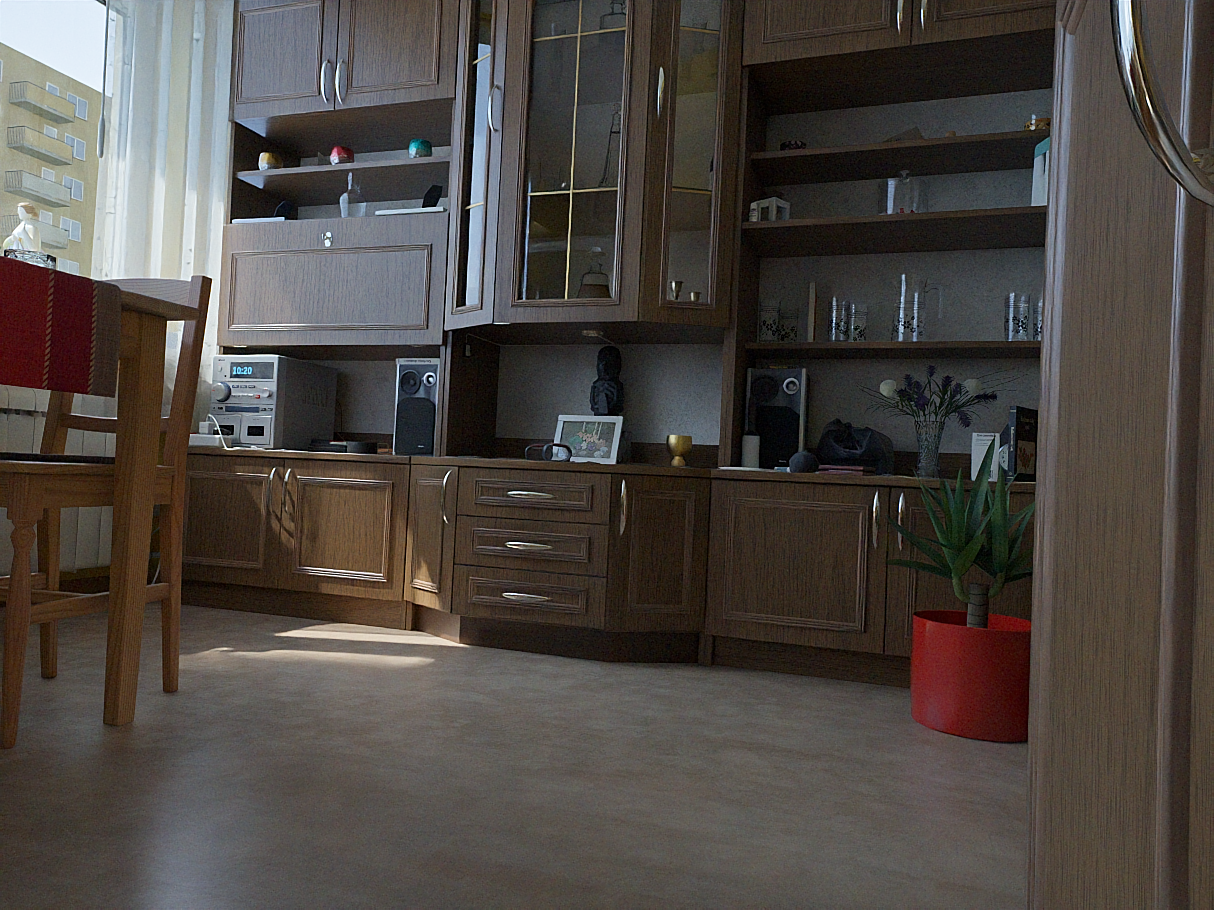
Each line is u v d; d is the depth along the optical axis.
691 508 2.206
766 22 2.366
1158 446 0.267
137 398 1.524
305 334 2.826
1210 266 0.228
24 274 1.288
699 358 2.758
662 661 2.240
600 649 2.224
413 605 2.523
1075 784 0.373
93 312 1.390
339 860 1.046
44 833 1.091
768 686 2.039
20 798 1.196
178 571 1.748
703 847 1.130
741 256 2.409
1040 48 2.246
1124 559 0.303
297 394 2.904
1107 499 0.331
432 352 2.848
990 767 1.524
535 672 2.065
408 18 2.744
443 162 2.729
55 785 1.246
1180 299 0.235
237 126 2.987
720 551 2.206
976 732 1.685
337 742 1.483
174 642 1.749
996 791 1.403
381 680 1.921
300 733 1.523
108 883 0.971
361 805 1.215
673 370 2.784
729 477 2.194
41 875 0.984
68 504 1.478
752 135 2.494
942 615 1.921
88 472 1.502
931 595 2.039
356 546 2.560
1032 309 2.451
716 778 1.392
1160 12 0.290
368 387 3.156
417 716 1.657
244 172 2.969
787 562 2.150
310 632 2.426
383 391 3.134
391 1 2.767
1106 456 0.336
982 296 2.494
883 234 2.393
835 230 2.376
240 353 3.033
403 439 2.767
